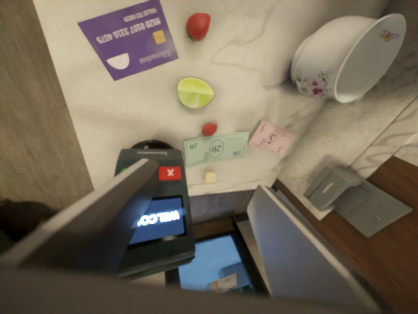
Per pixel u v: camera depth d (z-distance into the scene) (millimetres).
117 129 204
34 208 1053
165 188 161
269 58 212
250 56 203
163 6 148
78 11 133
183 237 139
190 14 158
